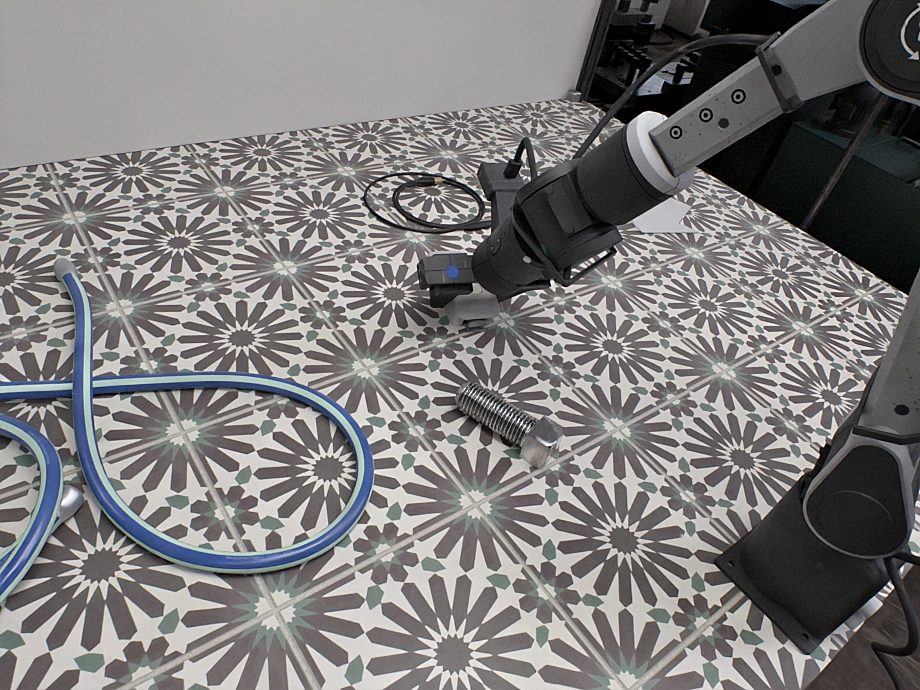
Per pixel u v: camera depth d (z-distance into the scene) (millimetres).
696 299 799
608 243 475
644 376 672
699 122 388
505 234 539
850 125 2457
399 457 541
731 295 820
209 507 476
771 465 607
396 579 460
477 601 458
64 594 411
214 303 643
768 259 909
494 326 691
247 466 508
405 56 983
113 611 409
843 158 1864
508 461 557
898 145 2536
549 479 550
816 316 818
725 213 995
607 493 550
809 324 802
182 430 523
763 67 347
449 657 425
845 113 2427
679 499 558
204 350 593
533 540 503
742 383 691
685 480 575
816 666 462
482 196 900
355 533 481
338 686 400
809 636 475
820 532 429
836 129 2477
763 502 571
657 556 511
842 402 697
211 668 394
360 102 988
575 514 528
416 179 904
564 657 438
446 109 1095
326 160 902
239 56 836
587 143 520
